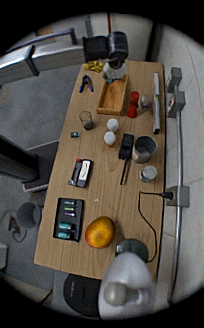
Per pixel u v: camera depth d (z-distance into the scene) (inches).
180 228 17.92
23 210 54.87
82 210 26.55
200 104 16.35
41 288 51.43
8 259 55.51
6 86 85.84
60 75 83.56
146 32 34.66
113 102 32.45
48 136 71.34
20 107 78.72
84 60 15.63
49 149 58.10
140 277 12.46
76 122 32.10
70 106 33.54
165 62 34.87
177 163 20.78
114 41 13.92
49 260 24.31
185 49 20.68
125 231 24.99
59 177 28.70
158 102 29.78
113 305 9.42
